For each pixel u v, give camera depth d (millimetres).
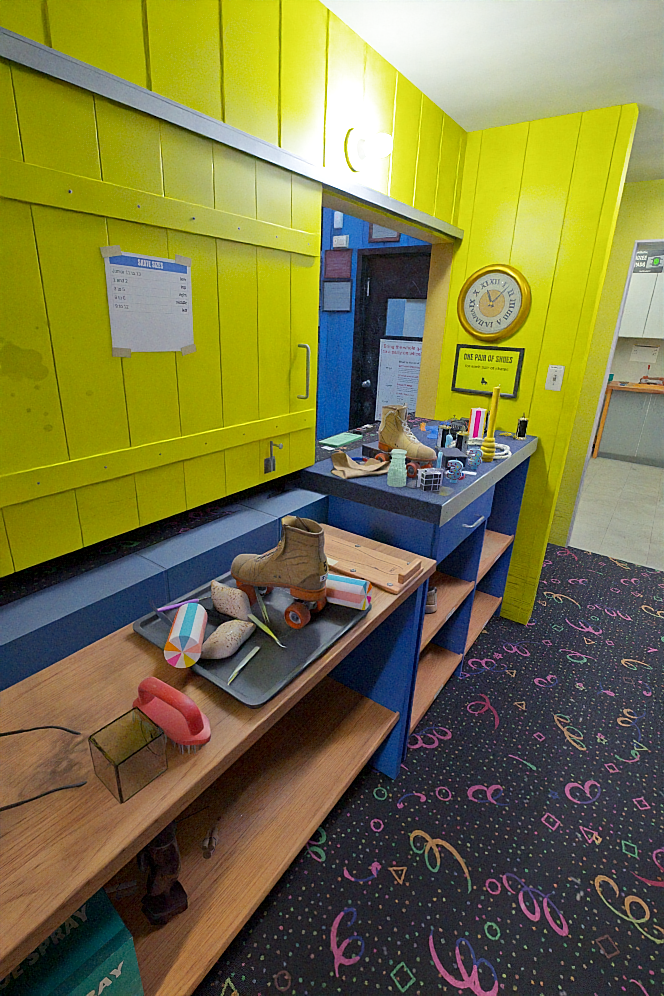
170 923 1014
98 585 1048
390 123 1641
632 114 1772
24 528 937
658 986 1158
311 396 1596
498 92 1734
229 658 966
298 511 1509
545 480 2320
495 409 1756
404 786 1662
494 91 1727
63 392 938
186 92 1023
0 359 836
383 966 1187
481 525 1925
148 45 937
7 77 749
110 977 784
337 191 1493
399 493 1466
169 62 977
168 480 1197
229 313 1231
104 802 675
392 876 1387
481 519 1657
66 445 968
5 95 752
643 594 2914
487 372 2338
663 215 2686
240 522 1392
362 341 4106
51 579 1063
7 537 916
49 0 788
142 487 1139
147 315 1045
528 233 2083
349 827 1520
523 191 2051
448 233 2109
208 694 877
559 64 1525
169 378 1130
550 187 1990
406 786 1662
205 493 1309
